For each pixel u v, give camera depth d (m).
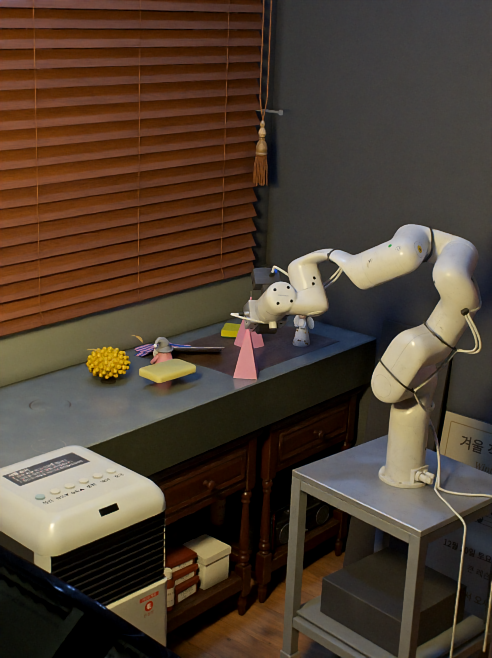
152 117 2.850
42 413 2.554
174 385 2.771
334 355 3.076
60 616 0.909
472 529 3.071
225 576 3.021
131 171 2.838
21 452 2.335
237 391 2.762
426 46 2.920
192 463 2.718
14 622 0.994
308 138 3.248
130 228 2.904
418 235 2.380
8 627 1.012
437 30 2.888
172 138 2.950
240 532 3.013
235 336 3.161
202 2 2.913
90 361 2.740
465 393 3.071
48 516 1.908
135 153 2.833
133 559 2.052
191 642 2.954
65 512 1.924
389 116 3.044
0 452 2.331
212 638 2.976
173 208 3.008
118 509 1.986
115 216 2.847
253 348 2.856
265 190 3.378
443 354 2.412
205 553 2.958
